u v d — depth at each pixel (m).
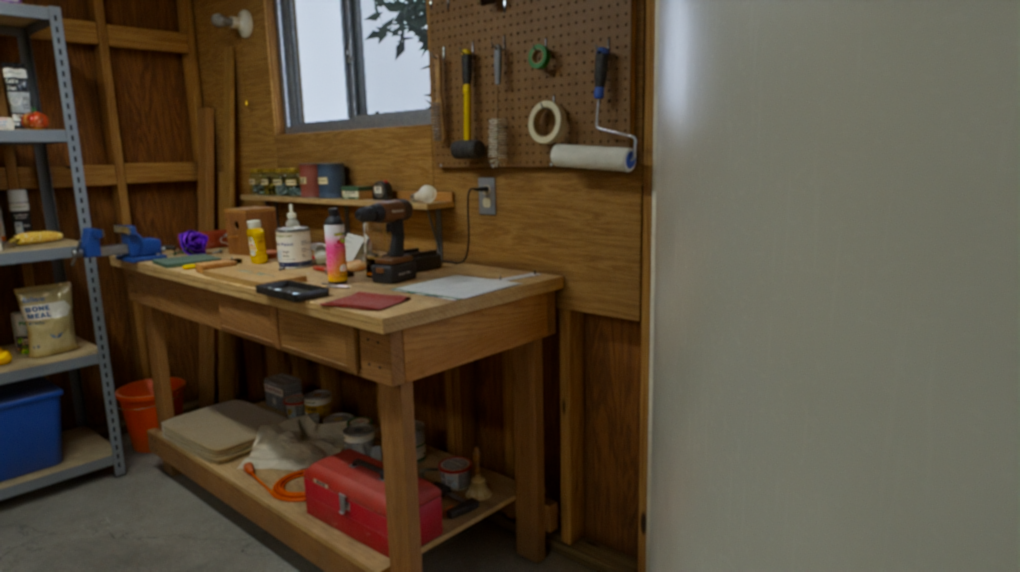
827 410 0.143
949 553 0.120
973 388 0.113
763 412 0.164
